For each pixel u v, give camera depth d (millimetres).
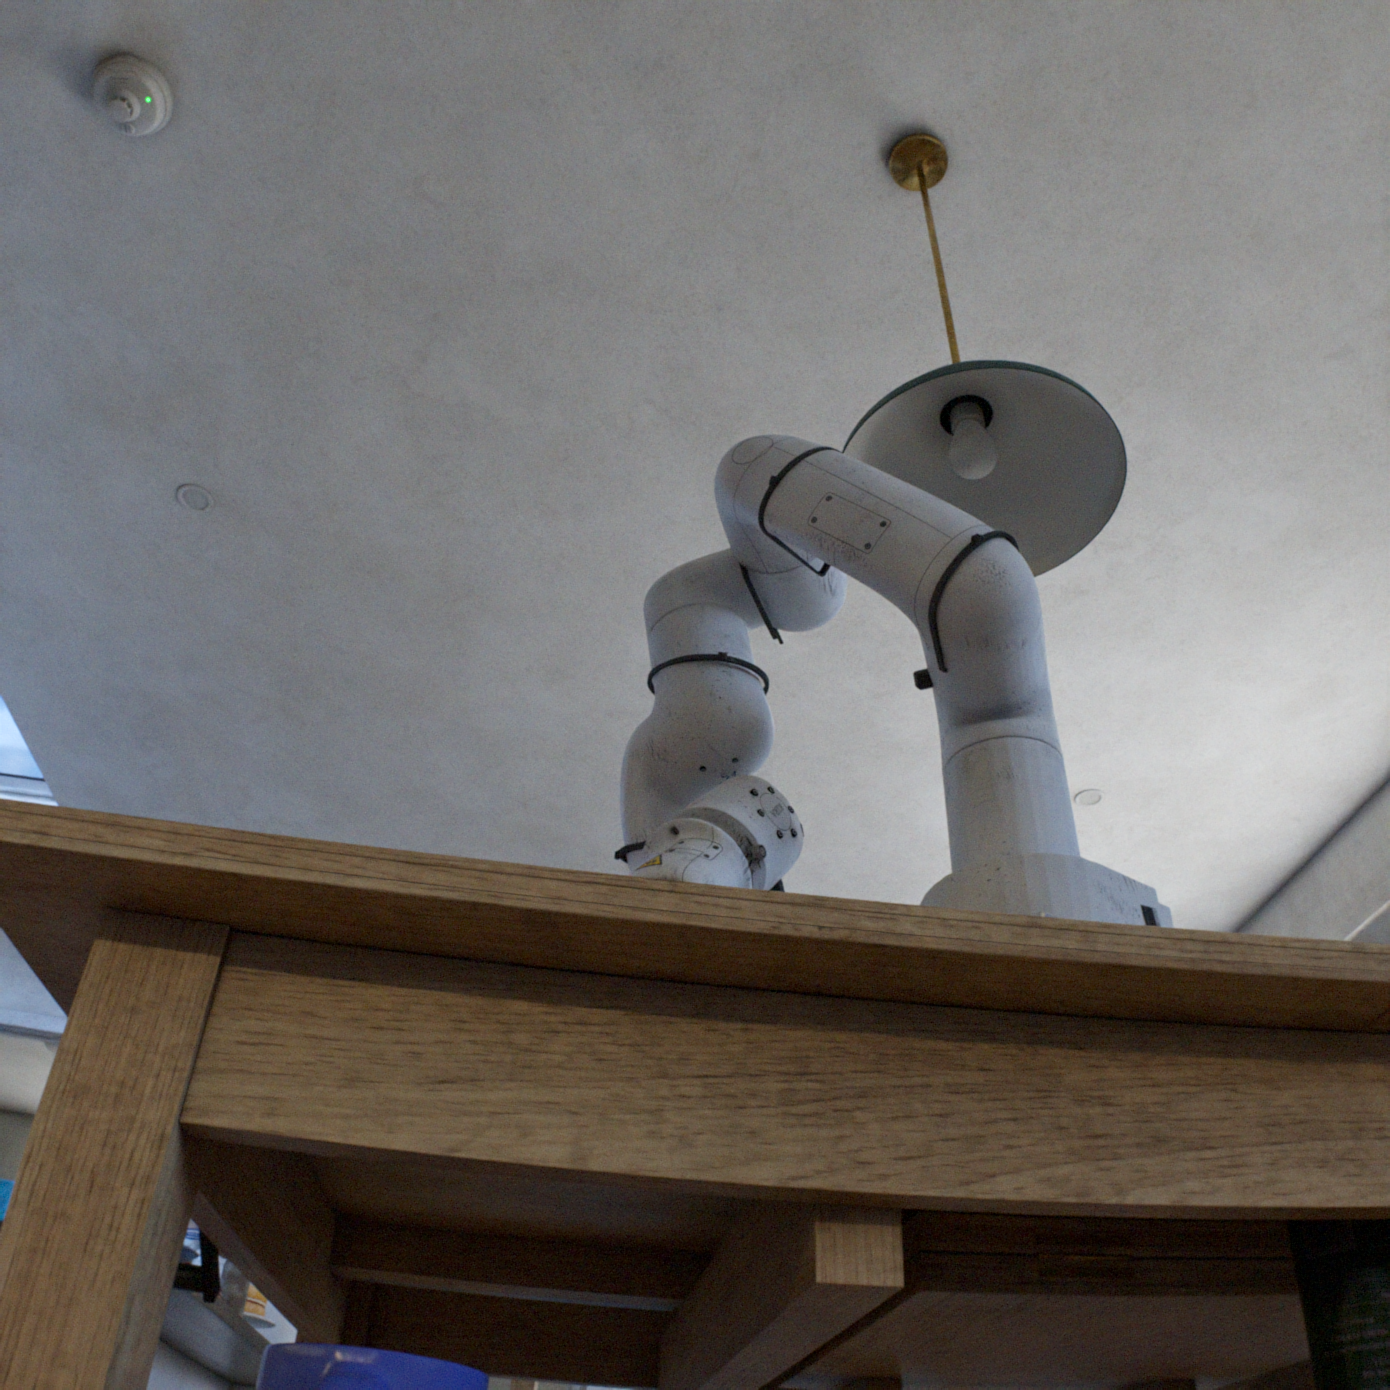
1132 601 2702
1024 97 1812
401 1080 499
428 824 3611
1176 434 2320
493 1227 943
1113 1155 516
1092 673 2909
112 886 508
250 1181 663
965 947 513
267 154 1944
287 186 1992
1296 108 1779
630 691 3053
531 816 3544
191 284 2153
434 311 2188
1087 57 1751
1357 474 2364
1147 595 2684
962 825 715
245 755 3373
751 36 1764
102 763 3451
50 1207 438
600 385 2308
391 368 2295
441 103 1868
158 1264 459
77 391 2358
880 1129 512
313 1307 874
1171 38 1714
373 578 2768
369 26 1768
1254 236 1968
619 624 2854
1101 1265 635
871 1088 524
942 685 765
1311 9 1651
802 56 1784
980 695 750
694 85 1831
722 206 1997
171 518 2639
